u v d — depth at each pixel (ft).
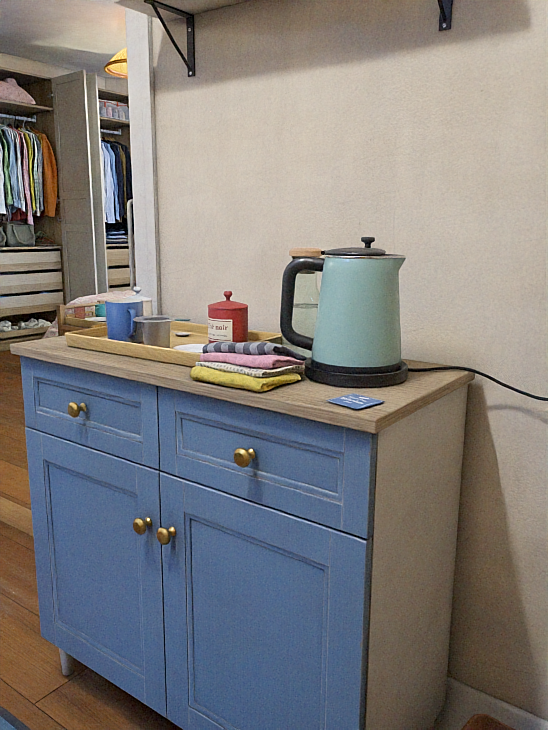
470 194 3.783
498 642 4.163
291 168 4.502
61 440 4.452
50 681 5.156
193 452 3.689
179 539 3.865
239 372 3.380
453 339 3.996
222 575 3.716
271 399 3.193
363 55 4.040
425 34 3.786
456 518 4.079
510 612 4.078
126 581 4.300
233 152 4.786
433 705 4.198
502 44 3.543
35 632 5.766
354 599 3.140
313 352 3.591
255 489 3.426
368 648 3.225
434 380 3.568
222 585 3.731
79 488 4.451
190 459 3.696
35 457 4.692
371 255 3.339
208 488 3.642
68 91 17.931
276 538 3.385
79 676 5.212
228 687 3.851
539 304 3.653
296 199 4.520
